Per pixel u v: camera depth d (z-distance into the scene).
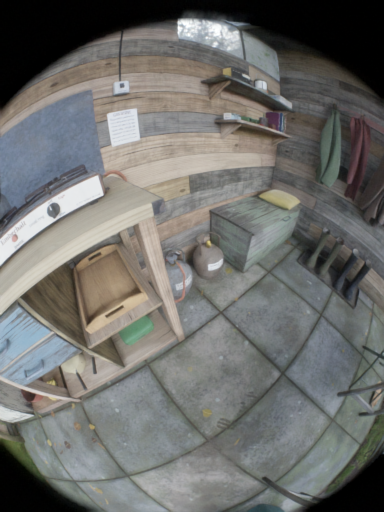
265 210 1.204
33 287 0.291
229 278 1.300
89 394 0.688
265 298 1.155
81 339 0.461
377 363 0.580
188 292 1.221
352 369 0.655
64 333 0.364
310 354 0.826
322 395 0.613
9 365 0.209
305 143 0.902
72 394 0.580
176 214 1.052
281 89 0.597
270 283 1.247
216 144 0.845
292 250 1.527
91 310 0.568
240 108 0.694
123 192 0.375
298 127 0.832
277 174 1.379
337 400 0.546
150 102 0.445
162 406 0.696
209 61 0.302
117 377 0.796
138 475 0.340
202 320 1.066
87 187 0.287
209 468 0.413
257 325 1.017
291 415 0.583
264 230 1.075
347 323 0.915
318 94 0.378
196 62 0.297
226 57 0.277
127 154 0.600
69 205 0.281
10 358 0.209
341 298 1.082
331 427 0.420
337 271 1.287
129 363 0.762
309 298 1.122
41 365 0.327
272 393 0.706
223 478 0.348
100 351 0.569
